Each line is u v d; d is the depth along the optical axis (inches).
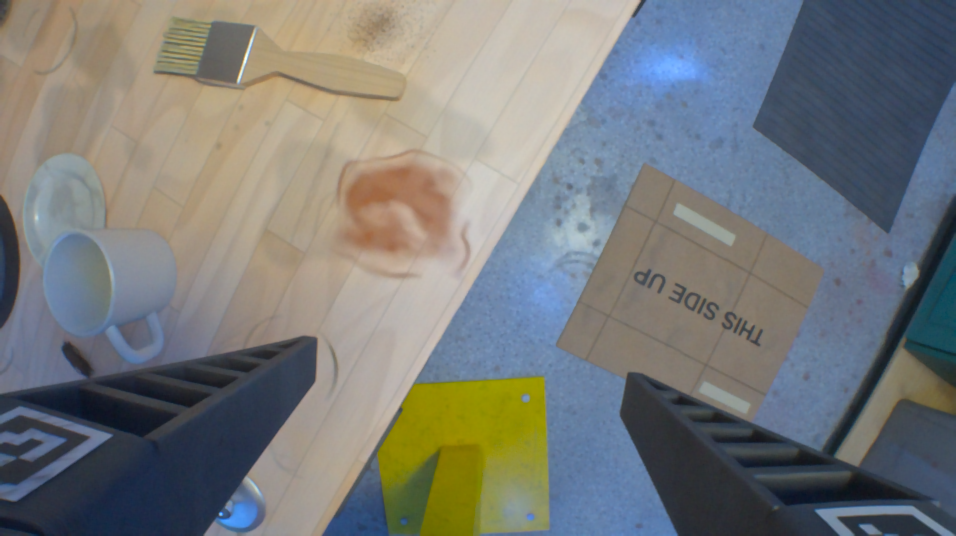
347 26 15.47
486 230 15.82
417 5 15.30
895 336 50.03
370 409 16.52
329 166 15.90
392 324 16.23
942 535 2.03
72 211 16.40
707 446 3.31
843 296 50.35
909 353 45.86
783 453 3.26
